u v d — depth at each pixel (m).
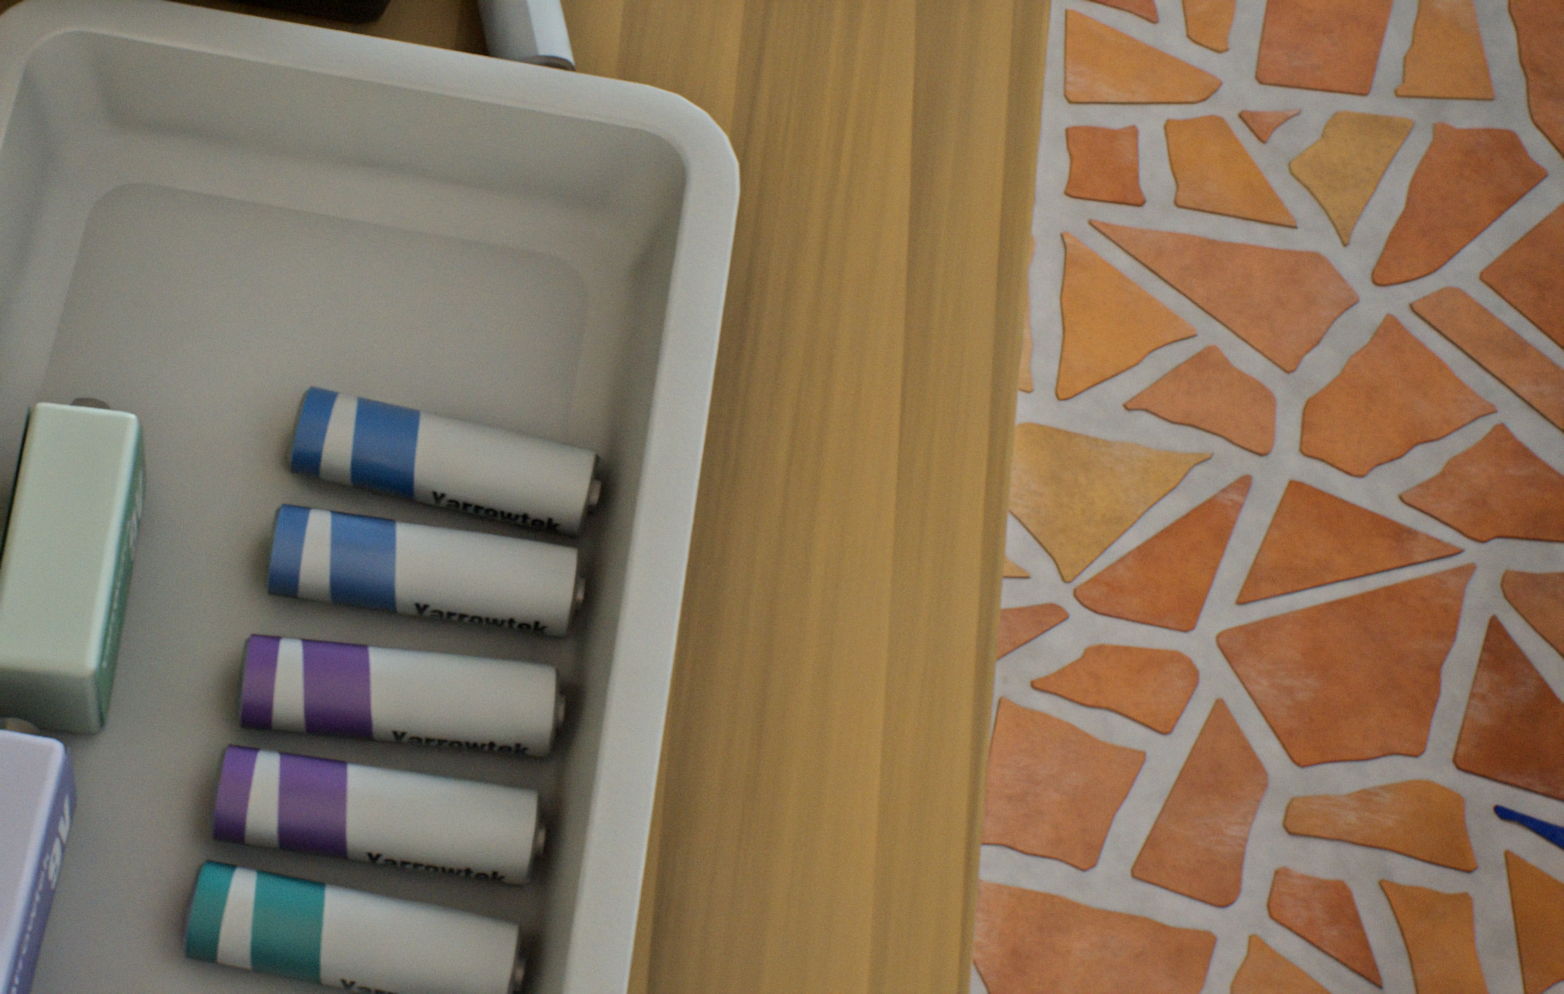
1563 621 2.105
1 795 0.408
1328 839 2.014
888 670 0.459
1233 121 2.302
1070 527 2.117
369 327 0.478
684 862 0.441
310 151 0.487
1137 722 2.047
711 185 0.465
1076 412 2.165
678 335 0.451
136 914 0.428
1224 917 1.981
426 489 0.454
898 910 0.440
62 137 0.486
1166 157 2.282
